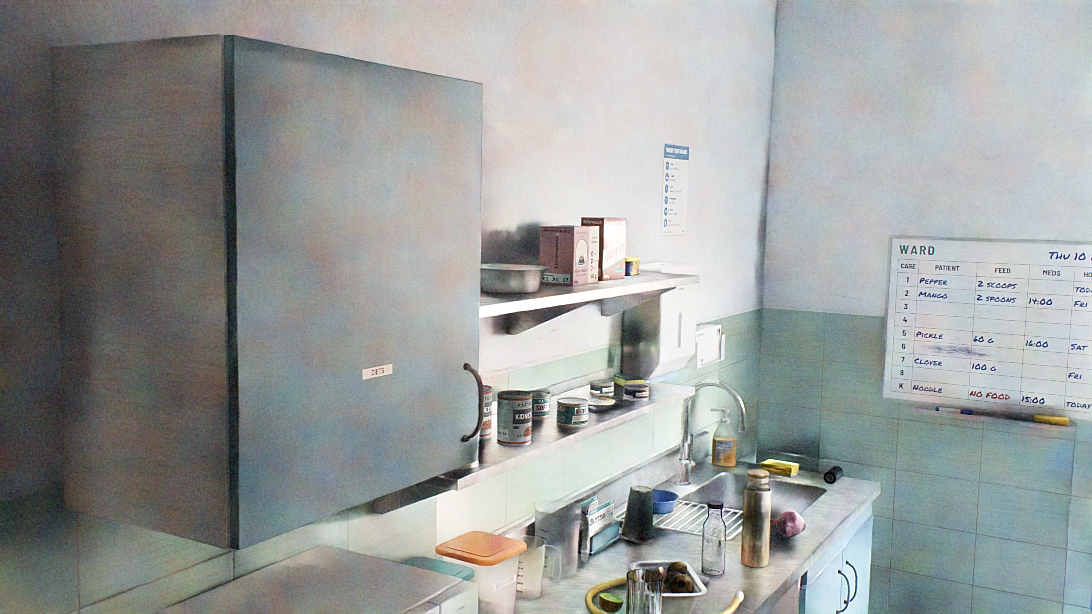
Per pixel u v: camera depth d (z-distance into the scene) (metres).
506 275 2.201
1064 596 3.774
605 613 2.281
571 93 2.733
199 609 1.632
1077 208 3.647
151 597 1.666
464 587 1.746
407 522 2.244
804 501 3.421
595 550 2.709
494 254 2.466
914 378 3.957
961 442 3.905
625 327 3.093
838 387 4.121
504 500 2.589
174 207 1.348
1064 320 3.683
